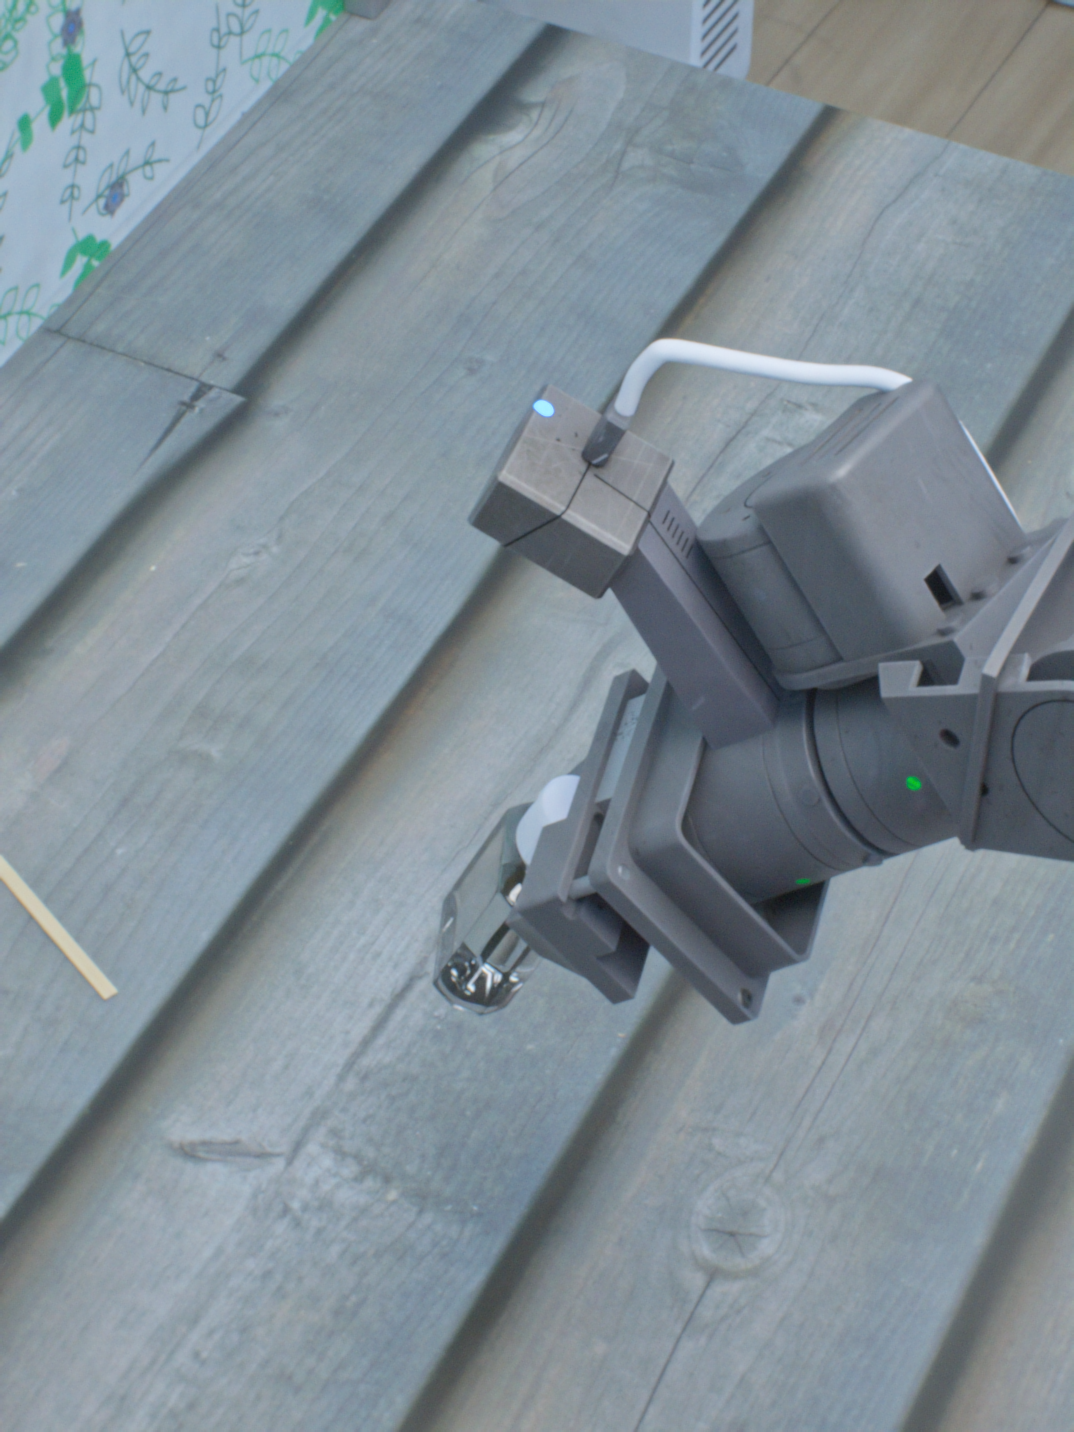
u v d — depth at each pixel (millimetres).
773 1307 1095
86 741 1274
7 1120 1142
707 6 2880
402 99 1588
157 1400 1063
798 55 3098
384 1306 1091
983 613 837
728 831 910
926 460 849
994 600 840
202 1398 1064
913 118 3030
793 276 1497
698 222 1524
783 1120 1151
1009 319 1478
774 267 1501
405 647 1316
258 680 1301
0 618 1322
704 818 914
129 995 1184
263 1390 1067
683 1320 1091
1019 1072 1170
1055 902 1228
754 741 905
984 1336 1089
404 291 1481
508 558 1356
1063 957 1209
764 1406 1068
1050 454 1412
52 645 1312
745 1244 1113
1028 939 1214
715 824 912
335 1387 1068
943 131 3016
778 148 1568
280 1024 1176
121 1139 1138
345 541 1360
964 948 1210
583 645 1320
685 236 1516
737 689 895
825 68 3084
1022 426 1425
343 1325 1086
